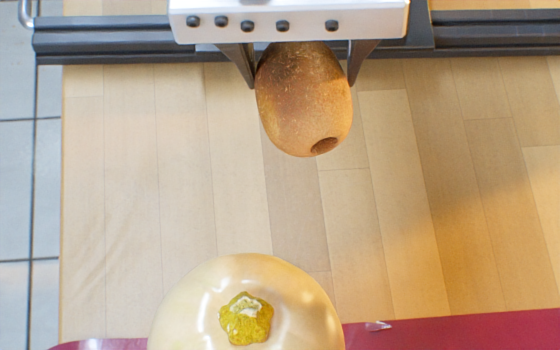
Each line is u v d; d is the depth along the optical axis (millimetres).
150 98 836
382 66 861
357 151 816
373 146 819
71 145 809
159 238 769
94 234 769
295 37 393
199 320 508
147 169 800
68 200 783
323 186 798
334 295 750
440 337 734
